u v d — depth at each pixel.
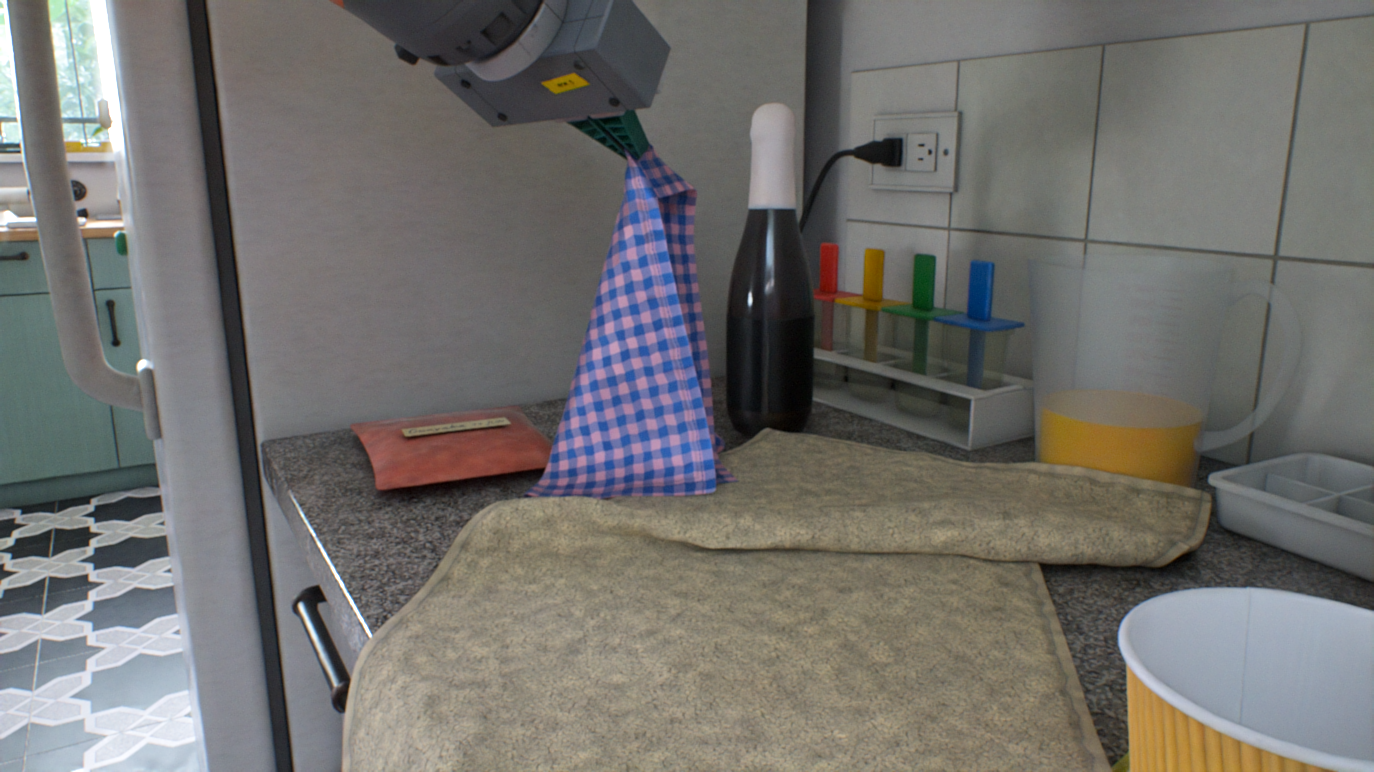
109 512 3.135
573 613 0.469
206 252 0.747
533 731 0.377
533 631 0.456
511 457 0.685
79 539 2.917
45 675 2.157
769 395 0.757
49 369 3.101
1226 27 0.667
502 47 0.514
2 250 2.977
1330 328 0.630
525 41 0.513
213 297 0.756
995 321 0.756
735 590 0.488
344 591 0.512
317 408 0.811
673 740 0.371
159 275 0.733
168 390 0.753
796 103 0.991
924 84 0.910
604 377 0.647
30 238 2.989
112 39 0.693
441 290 0.844
